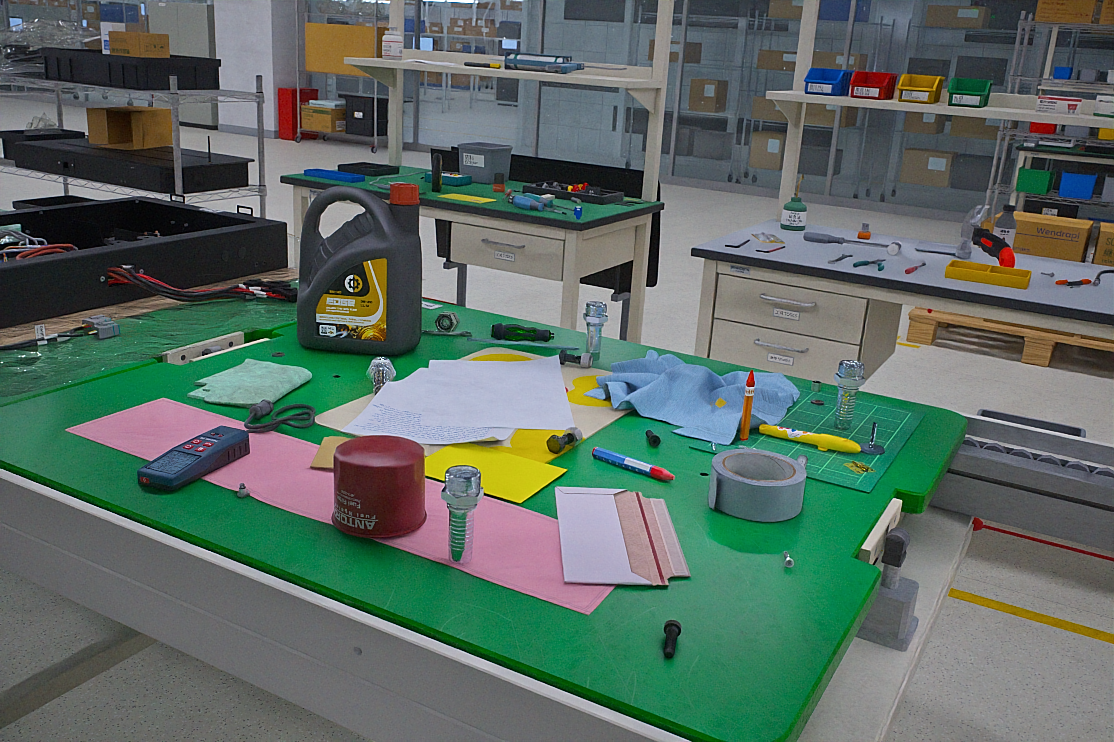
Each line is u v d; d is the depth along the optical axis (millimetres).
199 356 1671
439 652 892
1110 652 2443
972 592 2680
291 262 5868
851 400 1449
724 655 903
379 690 940
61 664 1749
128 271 1834
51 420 1319
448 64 3609
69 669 1737
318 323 1645
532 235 3158
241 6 11723
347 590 967
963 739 2092
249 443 1248
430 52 3786
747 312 2866
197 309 1862
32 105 14097
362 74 11109
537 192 3472
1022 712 2193
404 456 1062
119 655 1821
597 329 1695
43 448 1234
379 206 1623
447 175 3568
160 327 1741
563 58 3386
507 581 1000
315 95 12047
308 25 11294
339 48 11171
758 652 911
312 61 11388
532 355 1711
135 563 1079
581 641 910
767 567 1062
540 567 1031
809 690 861
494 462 1269
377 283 1616
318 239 1658
